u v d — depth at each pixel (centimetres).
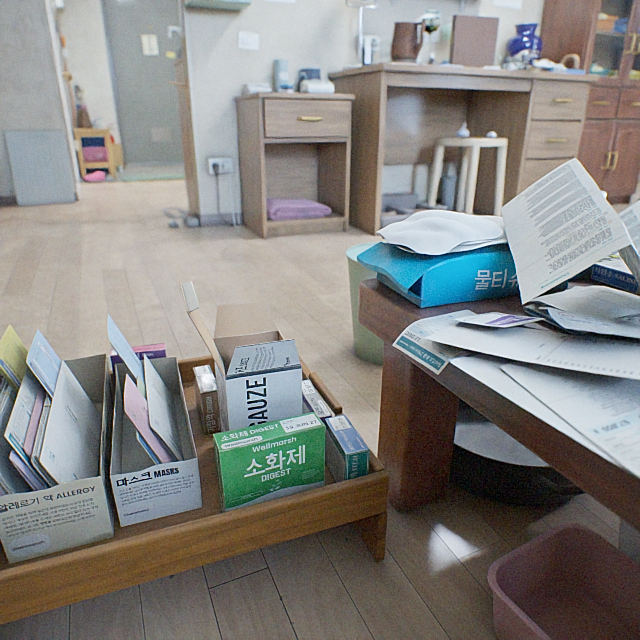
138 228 247.0
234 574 59.8
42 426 54.2
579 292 53.7
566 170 53.6
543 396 36.1
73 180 322.7
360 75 223.7
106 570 47.2
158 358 77.8
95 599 56.5
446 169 300.0
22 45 287.7
